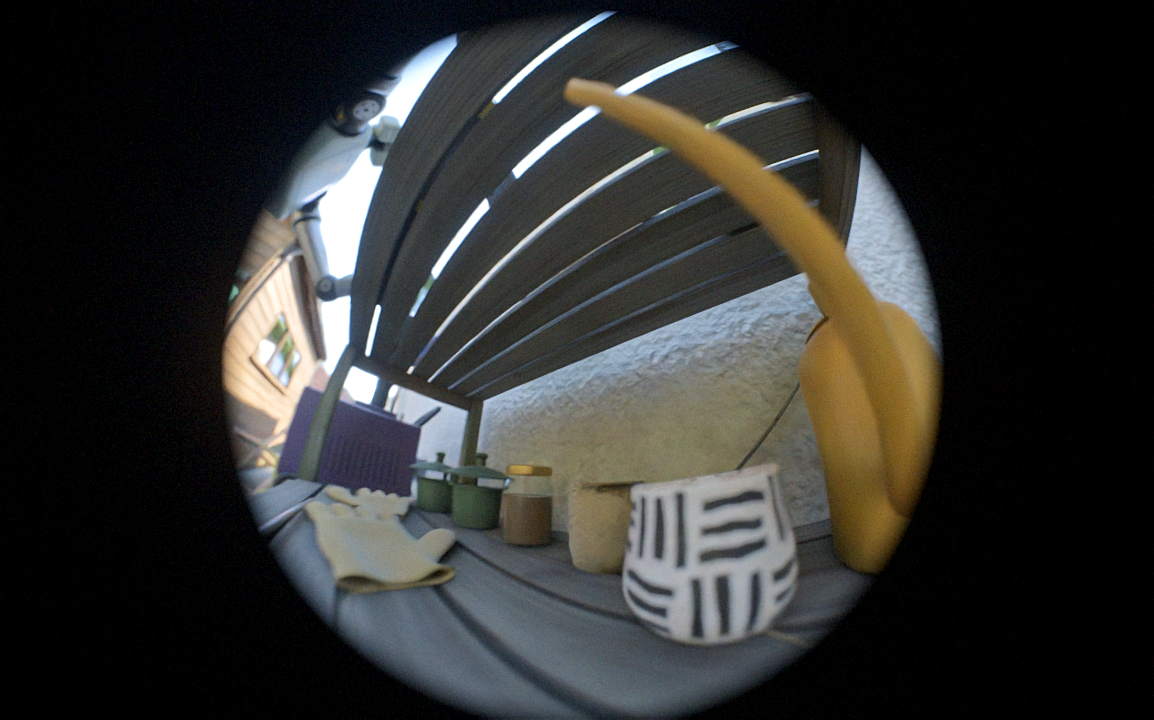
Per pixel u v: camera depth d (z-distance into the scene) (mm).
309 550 57
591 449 399
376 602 50
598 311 328
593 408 435
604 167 152
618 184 167
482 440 652
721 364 309
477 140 120
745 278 253
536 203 183
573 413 462
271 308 789
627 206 187
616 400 409
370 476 401
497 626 65
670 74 73
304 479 206
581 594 108
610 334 377
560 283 279
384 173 119
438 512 337
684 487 78
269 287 674
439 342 381
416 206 170
